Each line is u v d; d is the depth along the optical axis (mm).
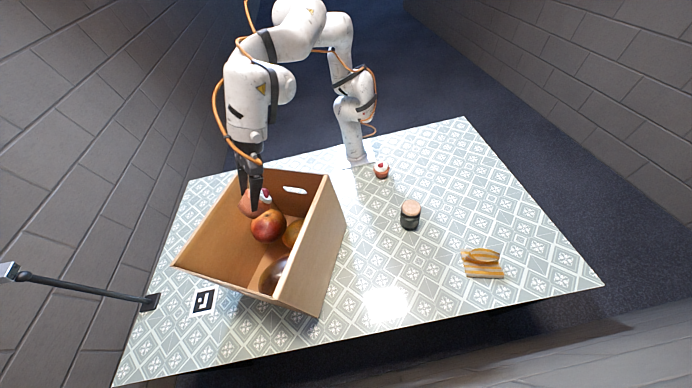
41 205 971
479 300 683
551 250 733
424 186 964
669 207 1466
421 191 951
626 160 1626
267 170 716
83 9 1377
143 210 1432
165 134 1779
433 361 1183
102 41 1447
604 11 1538
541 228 780
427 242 816
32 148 989
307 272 581
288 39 499
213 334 747
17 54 1019
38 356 857
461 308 678
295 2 538
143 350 753
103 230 1181
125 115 1476
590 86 1730
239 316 768
